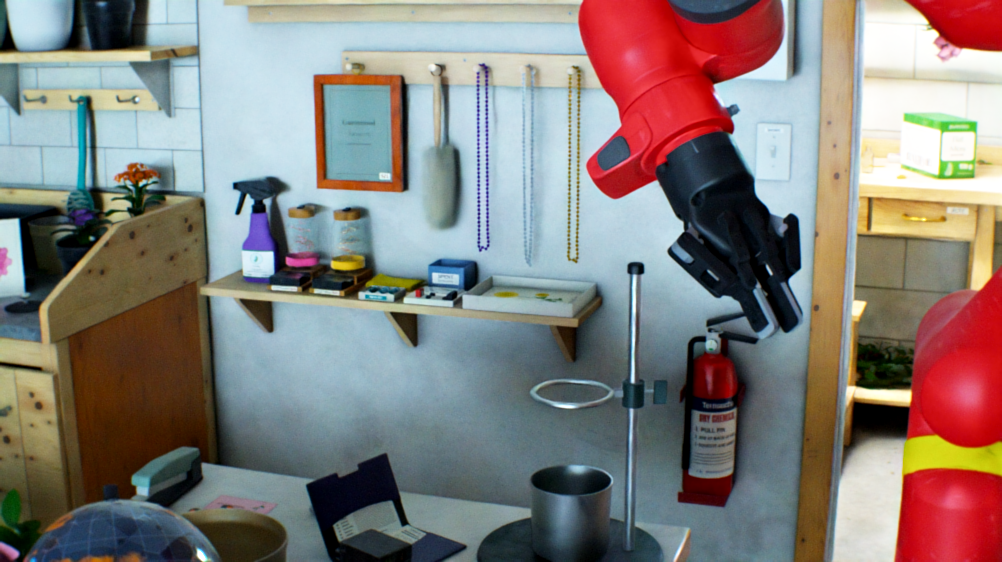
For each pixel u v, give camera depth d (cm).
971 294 123.5
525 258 279.6
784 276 108.0
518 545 161.1
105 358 273.3
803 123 260.3
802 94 259.1
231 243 308.3
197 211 304.8
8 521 131.8
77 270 262.3
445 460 303.4
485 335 292.9
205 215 308.9
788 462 277.5
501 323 291.1
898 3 464.3
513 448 297.2
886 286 489.6
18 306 267.7
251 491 180.4
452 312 273.2
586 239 280.4
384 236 295.2
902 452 432.4
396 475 308.5
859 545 362.5
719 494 272.1
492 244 287.5
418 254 293.6
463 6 275.4
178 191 309.8
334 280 283.9
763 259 108.7
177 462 176.9
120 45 291.8
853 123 257.0
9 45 315.6
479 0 264.6
